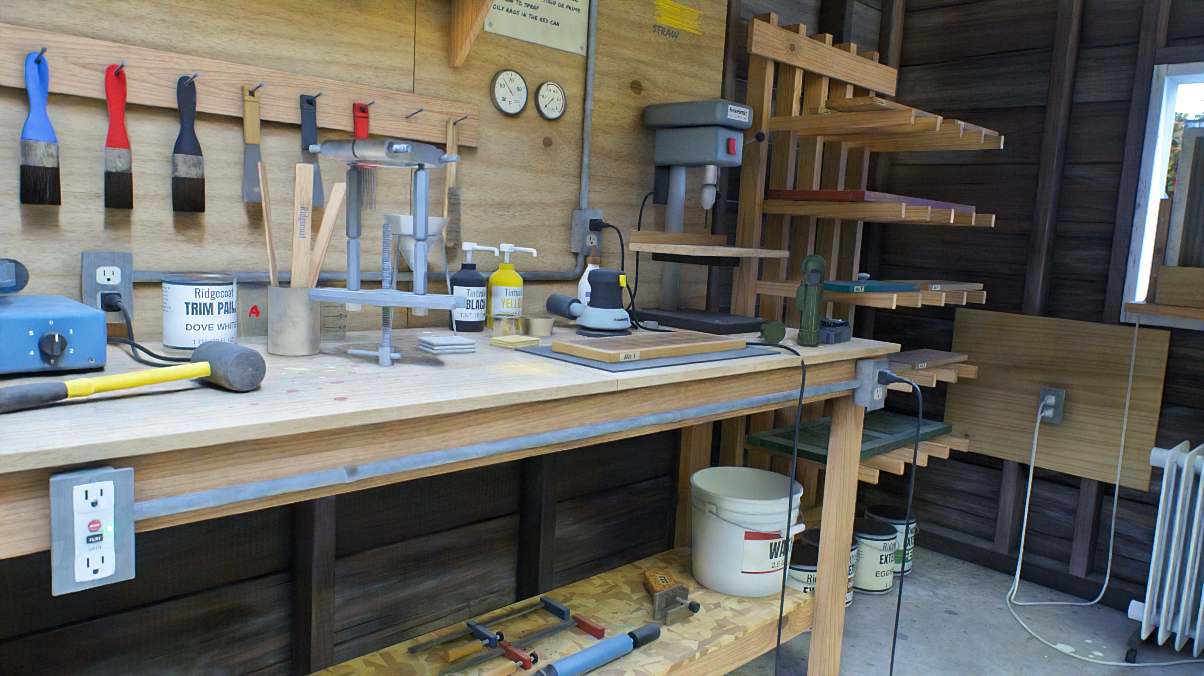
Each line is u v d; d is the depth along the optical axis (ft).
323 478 3.253
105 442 2.700
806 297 5.998
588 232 6.706
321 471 3.276
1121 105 8.787
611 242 7.112
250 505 3.134
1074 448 8.968
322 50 5.162
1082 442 8.910
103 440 2.707
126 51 4.377
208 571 5.430
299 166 4.281
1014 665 7.473
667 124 6.866
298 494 3.262
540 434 4.041
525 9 6.170
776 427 9.245
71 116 4.297
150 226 4.620
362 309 5.578
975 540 9.938
